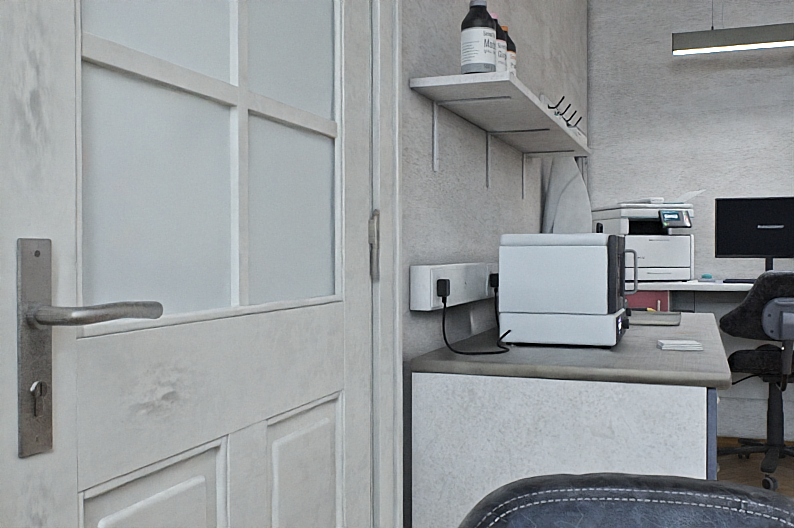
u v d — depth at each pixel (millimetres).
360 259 1573
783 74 4485
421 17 1920
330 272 1489
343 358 1499
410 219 1848
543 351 1894
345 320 1506
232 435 1140
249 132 1218
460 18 2238
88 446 869
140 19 979
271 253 1282
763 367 3945
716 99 4604
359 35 1567
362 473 1584
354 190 1545
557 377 1667
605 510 536
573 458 1660
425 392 1769
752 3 4535
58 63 827
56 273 825
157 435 981
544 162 3484
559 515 539
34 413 790
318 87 1441
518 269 1994
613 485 547
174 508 1021
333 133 1470
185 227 1066
